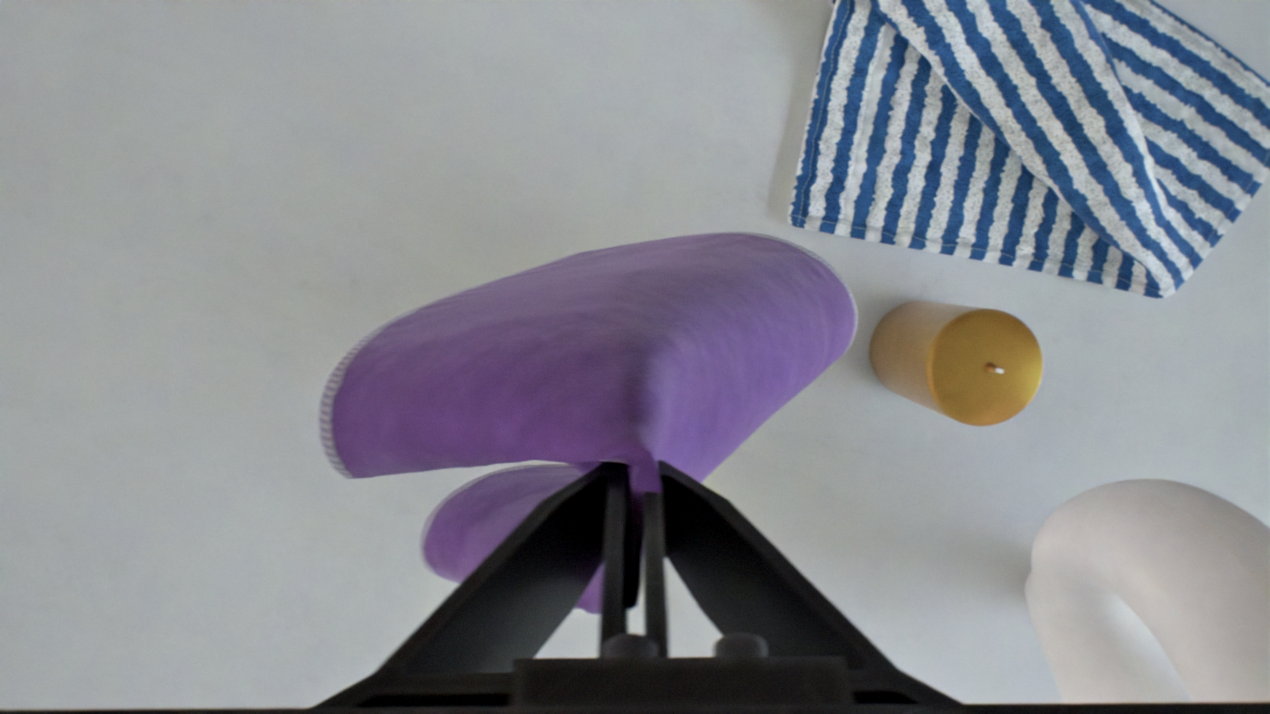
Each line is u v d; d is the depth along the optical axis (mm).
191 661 592
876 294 578
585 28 554
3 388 568
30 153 552
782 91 562
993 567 601
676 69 558
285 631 591
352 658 595
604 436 116
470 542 194
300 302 567
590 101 559
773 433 586
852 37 547
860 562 598
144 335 567
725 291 181
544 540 108
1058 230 572
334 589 589
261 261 564
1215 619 380
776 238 233
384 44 551
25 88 548
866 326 580
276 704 597
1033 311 582
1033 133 548
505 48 554
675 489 115
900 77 558
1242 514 416
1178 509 424
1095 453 594
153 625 588
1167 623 394
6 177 554
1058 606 519
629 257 211
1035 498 596
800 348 192
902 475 592
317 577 588
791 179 568
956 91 553
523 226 566
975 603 603
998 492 595
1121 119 536
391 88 554
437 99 556
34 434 572
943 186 567
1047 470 594
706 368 149
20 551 580
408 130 557
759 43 558
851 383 584
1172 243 565
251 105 553
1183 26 560
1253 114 568
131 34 546
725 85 560
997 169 567
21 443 572
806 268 219
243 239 562
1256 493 600
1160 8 559
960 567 600
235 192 559
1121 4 558
